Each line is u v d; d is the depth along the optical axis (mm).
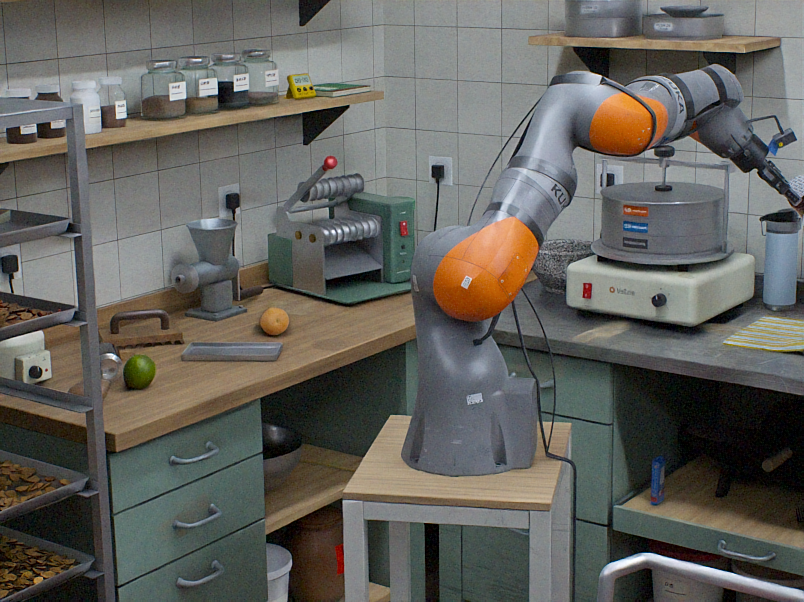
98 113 3501
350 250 4188
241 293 3989
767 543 3446
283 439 3908
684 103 3089
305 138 4322
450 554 4008
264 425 3930
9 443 3228
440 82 4488
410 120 4580
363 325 3801
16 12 3463
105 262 3781
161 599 3225
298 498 3713
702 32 3784
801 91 3846
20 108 2779
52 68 3568
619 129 2888
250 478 3411
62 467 3049
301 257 4087
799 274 3947
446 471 2841
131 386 3294
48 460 3162
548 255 4035
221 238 3842
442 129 4518
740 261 3837
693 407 4011
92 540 3130
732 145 3243
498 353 2894
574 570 2964
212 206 4067
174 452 3200
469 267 2754
